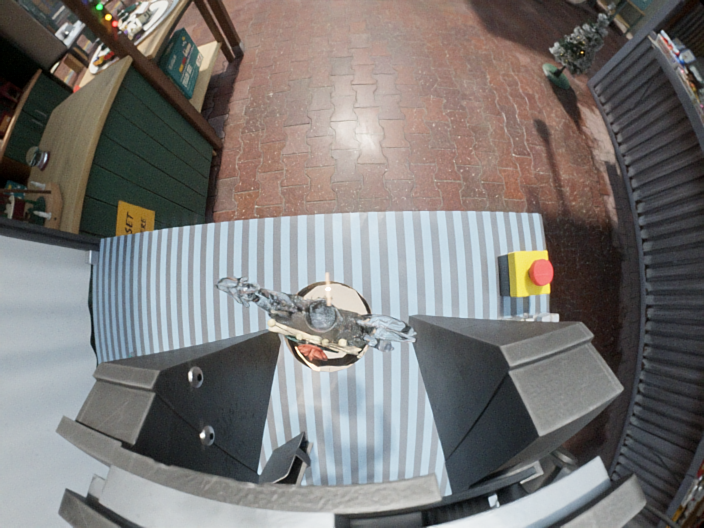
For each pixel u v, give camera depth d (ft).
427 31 4.581
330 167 4.280
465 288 1.241
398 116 4.338
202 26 4.988
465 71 4.422
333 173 4.270
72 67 4.990
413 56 4.490
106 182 1.860
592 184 4.073
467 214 1.276
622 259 3.879
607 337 3.742
